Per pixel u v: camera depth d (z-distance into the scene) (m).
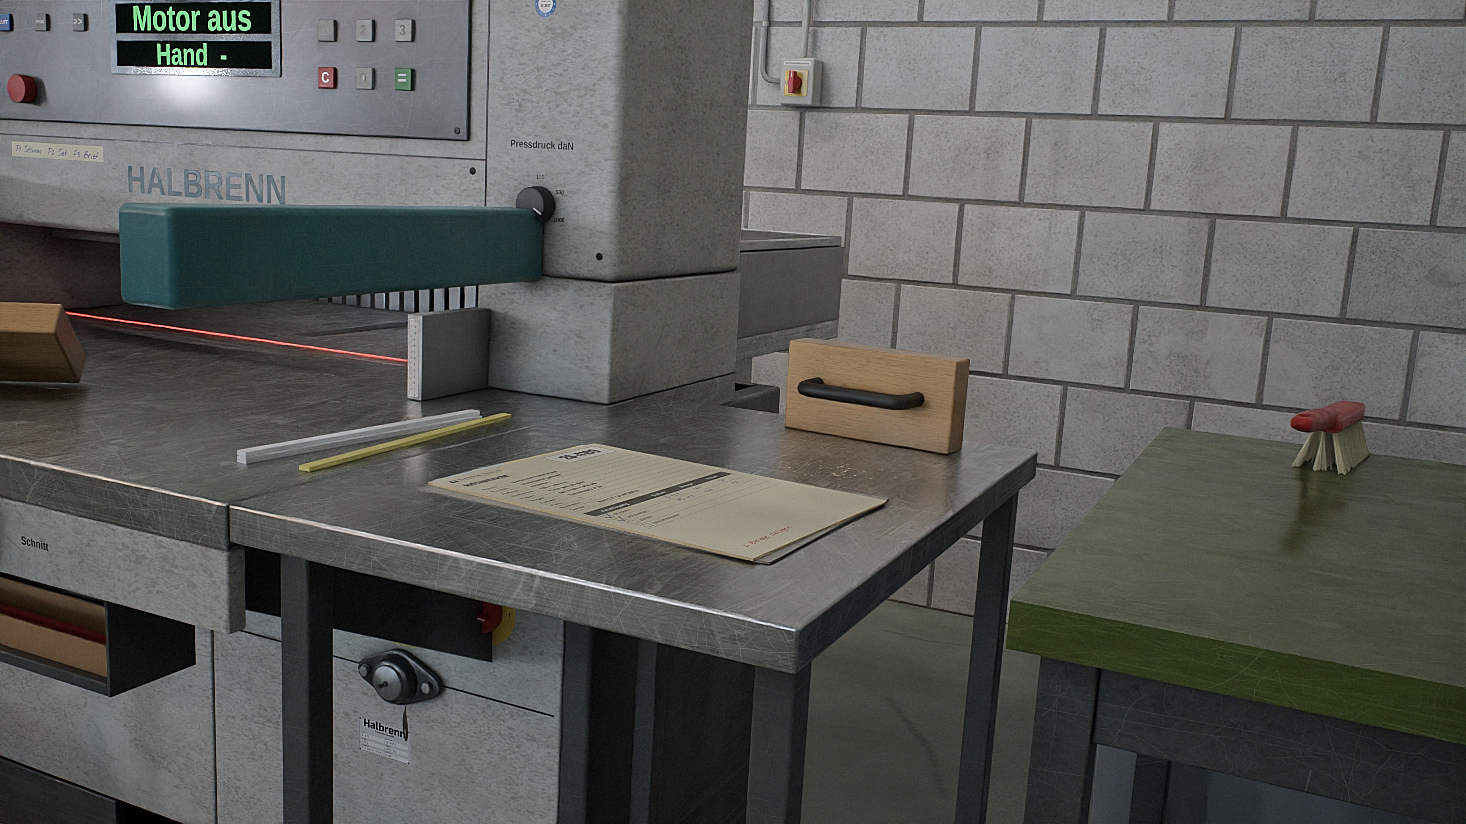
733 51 1.676
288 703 1.030
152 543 1.037
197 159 1.739
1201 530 1.079
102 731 1.975
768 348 2.331
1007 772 2.615
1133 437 3.290
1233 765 0.839
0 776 2.108
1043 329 3.353
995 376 3.434
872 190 3.506
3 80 1.881
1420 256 2.947
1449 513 1.194
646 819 1.614
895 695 2.981
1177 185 3.157
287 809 1.048
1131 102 3.176
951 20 3.344
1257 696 0.802
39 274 2.039
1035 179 3.307
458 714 1.649
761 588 0.859
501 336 1.558
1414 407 2.997
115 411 1.312
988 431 3.458
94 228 1.852
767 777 0.841
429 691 1.645
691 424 1.417
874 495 1.137
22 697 2.052
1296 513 1.159
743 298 2.205
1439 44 2.871
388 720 1.704
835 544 0.974
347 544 0.943
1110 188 3.228
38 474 1.088
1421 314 2.963
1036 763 0.894
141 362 1.620
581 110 1.463
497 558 0.892
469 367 1.534
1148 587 0.910
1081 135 3.241
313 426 1.294
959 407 1.334
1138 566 0.961
